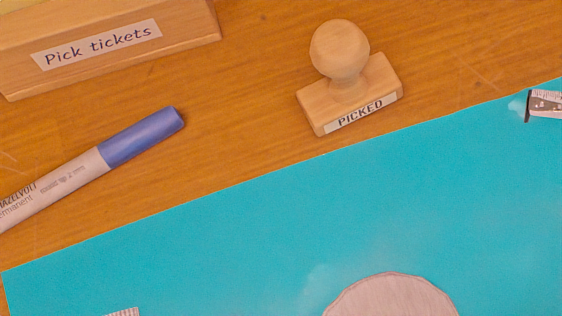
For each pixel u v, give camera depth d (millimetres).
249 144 504
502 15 524
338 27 444
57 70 498
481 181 495
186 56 519
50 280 484
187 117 509
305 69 516
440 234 486
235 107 510
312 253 486
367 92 491
